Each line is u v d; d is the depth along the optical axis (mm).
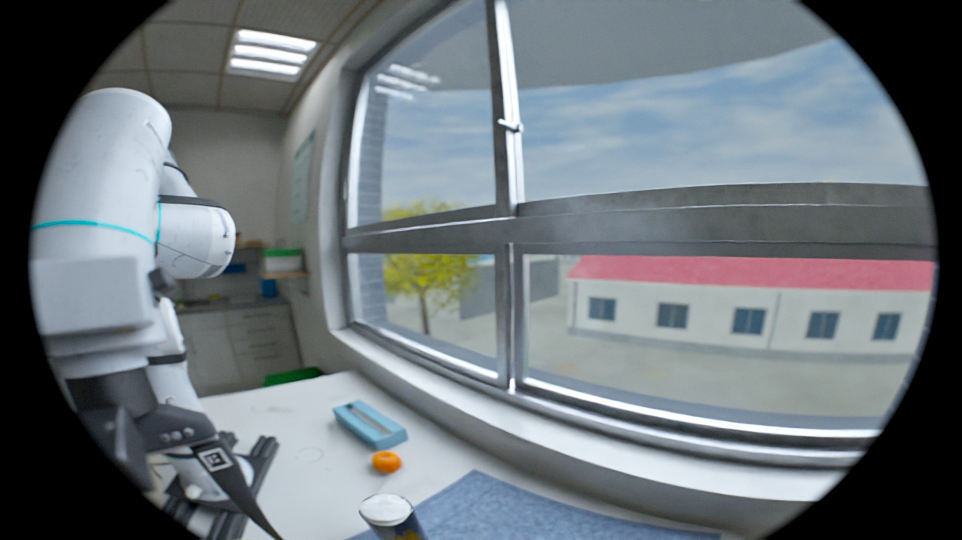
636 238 402
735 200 320
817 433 188
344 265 1187
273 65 1280
